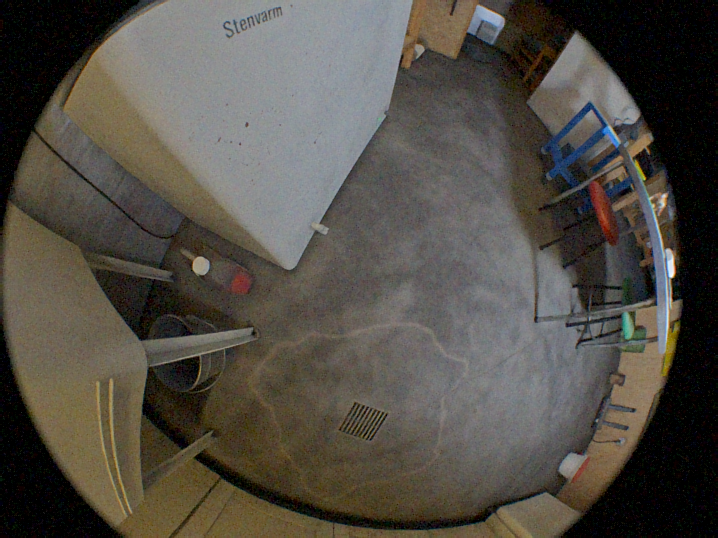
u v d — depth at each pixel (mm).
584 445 520
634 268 858
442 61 1152
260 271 771
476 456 630
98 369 115
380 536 407
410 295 764
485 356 723
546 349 721
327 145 479
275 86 203
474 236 812
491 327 744
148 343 257
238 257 779
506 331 741
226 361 664
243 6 63
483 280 778
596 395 627
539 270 794
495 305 761
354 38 246
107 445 95
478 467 613
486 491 566
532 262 800
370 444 659
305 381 705
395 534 421
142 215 565
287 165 363
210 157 189
